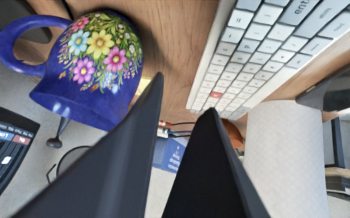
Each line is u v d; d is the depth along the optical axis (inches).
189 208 3.00
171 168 25.86
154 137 2.06
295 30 6.22
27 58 15.46
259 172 11.33
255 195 2.57
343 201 44.65
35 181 25.35
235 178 2.57
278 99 12.36
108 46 7.26
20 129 13.97
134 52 8.18
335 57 8.08
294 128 11.33
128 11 8.49
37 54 14.38
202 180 3.03
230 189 2.55
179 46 9.83
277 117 11.97
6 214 22.72
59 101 8.98
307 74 9.51
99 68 6.99
